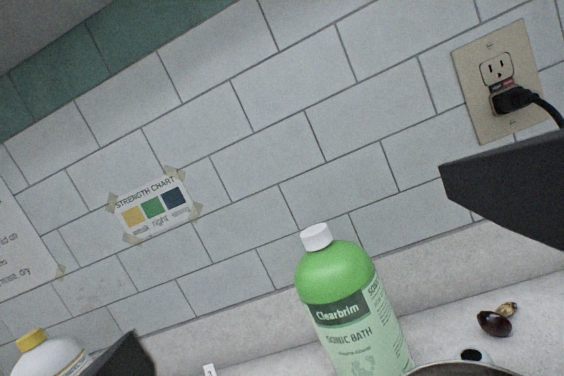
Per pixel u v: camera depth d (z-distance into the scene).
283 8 0.372
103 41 0.411
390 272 0.429
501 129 0.369
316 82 0.388
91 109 0.438
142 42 0.404
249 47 0.388
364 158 0.404
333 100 0.391
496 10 0.343
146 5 0.392
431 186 0.402
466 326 0.379
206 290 0.491
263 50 0.387
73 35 0.414
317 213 0.433
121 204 0.469
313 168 0.418
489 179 0.067
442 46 0.359
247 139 0.419
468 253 0.407
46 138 0.460
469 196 0.075
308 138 0.408
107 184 0.466
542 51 0.347
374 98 0.384
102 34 0.409
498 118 0.366
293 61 0.385
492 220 0.072
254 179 0.432
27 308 0.553
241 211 0.448
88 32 0.411
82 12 0.392
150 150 0.442
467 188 0.075
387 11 0.358
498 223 0.071
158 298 0.508
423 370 0.259
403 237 0.425
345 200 0.422
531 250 0.395
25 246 0.515
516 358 0.315
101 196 0.473
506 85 0.354
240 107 0.409
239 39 0.387
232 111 0.412
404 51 0.366
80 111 0.442
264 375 0.454
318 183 0.421
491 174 0.066
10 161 0.478
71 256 0.510
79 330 0.549
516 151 0.060
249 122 0.414
